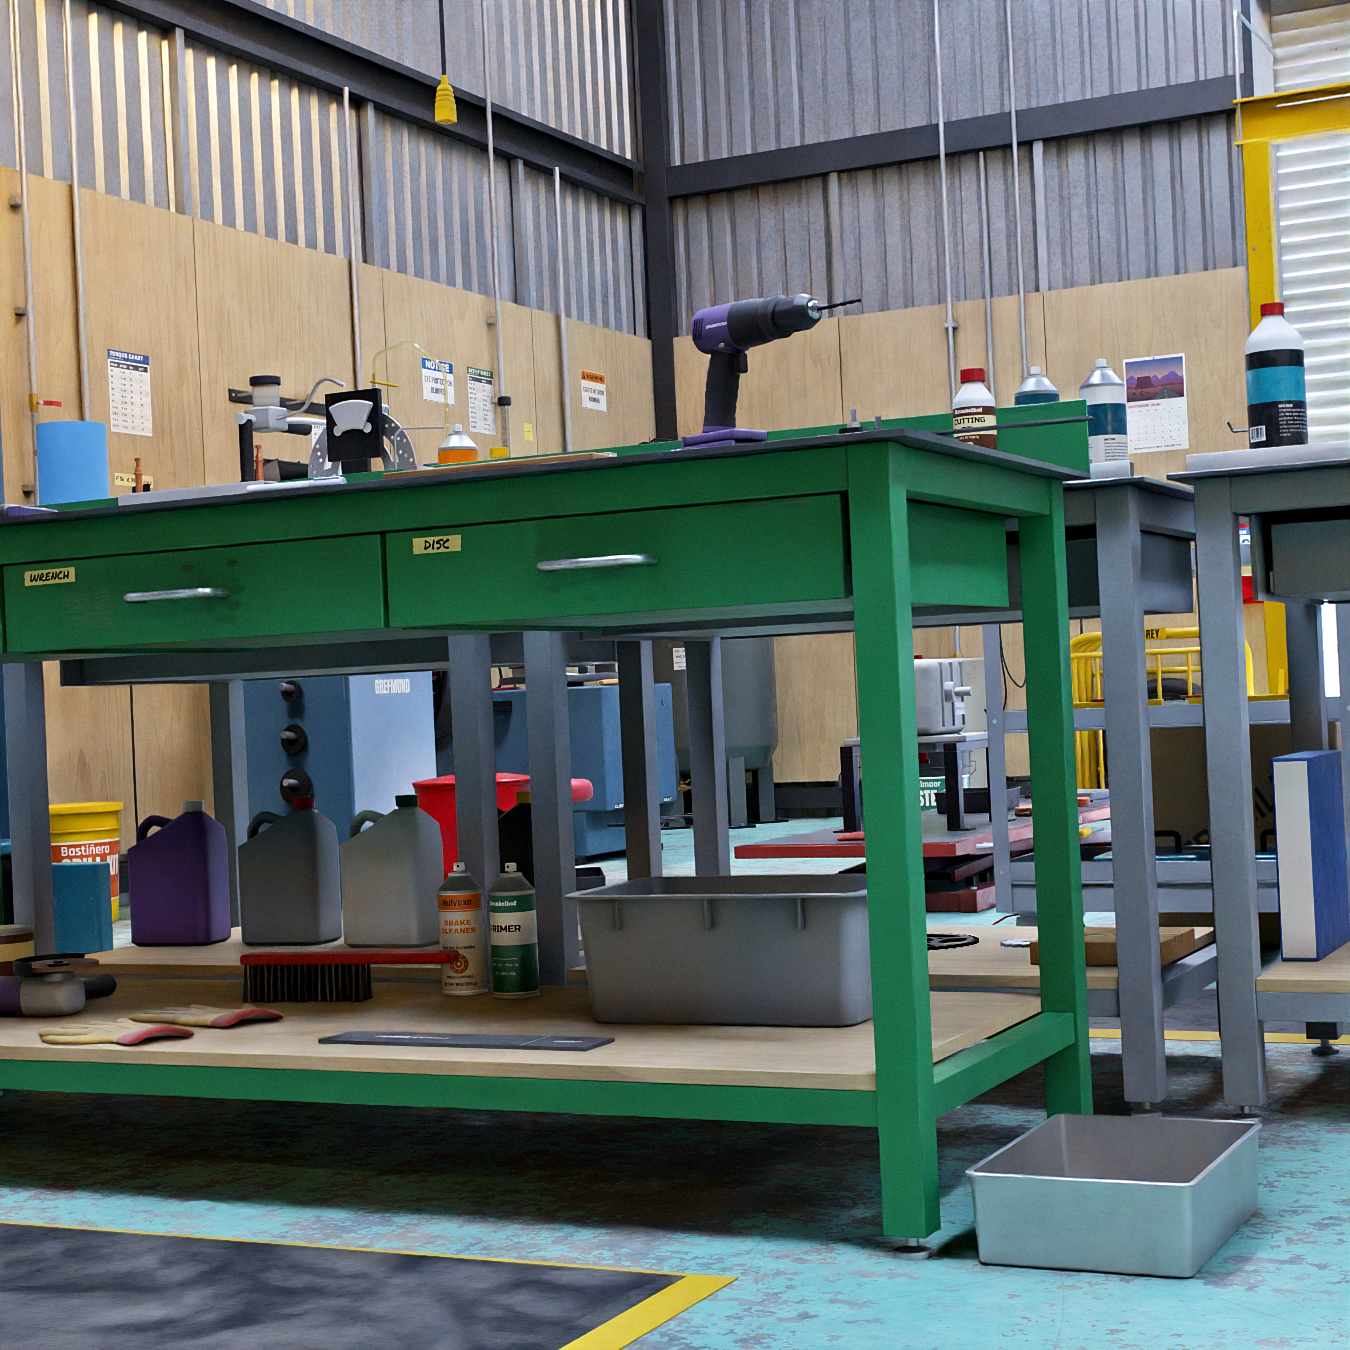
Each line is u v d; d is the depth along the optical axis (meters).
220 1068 2.891
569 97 10.942
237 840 4.627
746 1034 2.836
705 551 2.591
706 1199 2.825
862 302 11.042
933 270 10.896
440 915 3.351
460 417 9.769
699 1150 3.131
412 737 7.459
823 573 2.527
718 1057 2.666
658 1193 2.872
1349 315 9.926
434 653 3.854
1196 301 10.251
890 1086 2.486
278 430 4.461
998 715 4.839
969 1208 2.713
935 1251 2.515
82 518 2.979
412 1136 3.332
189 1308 2.383
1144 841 3.199
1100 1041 3.911
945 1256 2.491
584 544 2.660
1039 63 10.631
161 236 8.016
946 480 2.660
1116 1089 3.450
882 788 2.486
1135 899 3.205
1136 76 10.430
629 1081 2.633
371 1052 2.832
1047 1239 2.413
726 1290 2.391
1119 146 10.491
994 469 2.823
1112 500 3.213
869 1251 2.528
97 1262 2.606
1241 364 10.166
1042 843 3.037
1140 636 3.222
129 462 7.804
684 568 2.603
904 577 2.504
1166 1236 2.357
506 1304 2.338
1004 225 10.714
